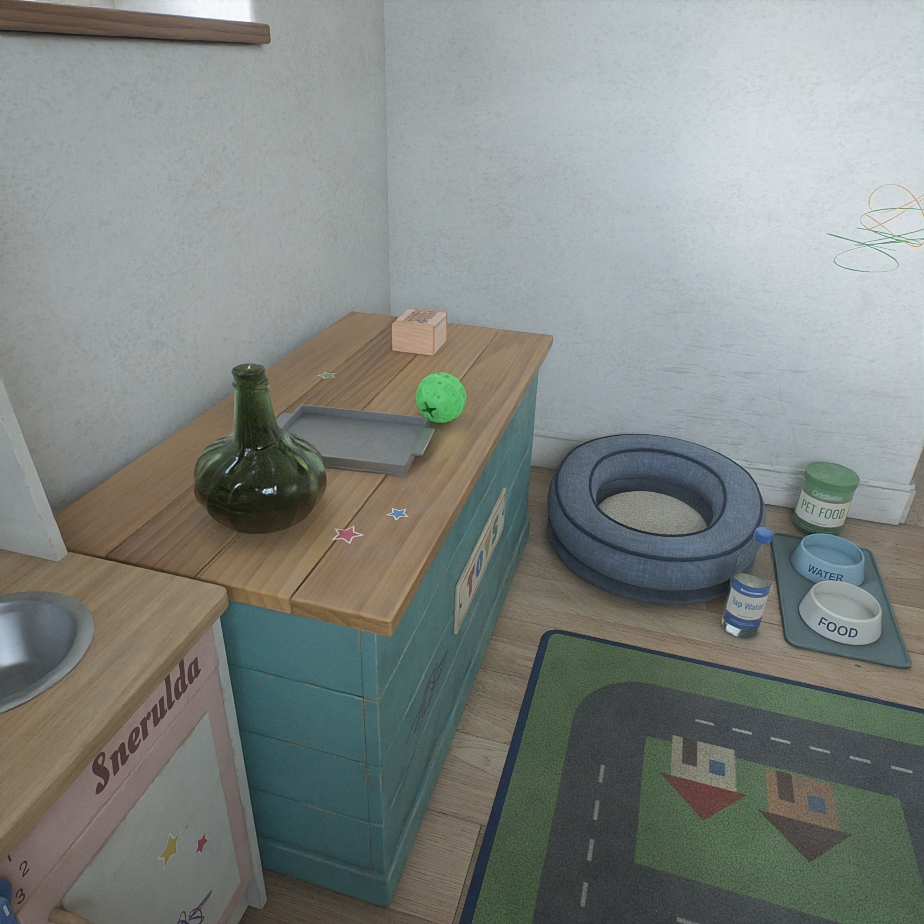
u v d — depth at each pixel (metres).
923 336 1.608
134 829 0.653
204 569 0.780
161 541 0.822
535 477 1.967
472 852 1.035
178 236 1.073
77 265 0.901
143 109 0.967
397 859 0.963
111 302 0.965
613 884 0.996
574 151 1.637
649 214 1.652
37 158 0.823
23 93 0.794
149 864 0.685
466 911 0.961
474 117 1.664
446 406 1.065
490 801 1.106
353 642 0.762
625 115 1.576
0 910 0.485
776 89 1.479
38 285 0.851
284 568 0.785
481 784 1.131
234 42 1.166
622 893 0.985
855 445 1.758
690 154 1.574
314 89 1.382
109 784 0.611
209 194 1.127
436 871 1.009
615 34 1.514
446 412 1.070
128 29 0.888
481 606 1.306
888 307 1.601
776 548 1.699
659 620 1.474
